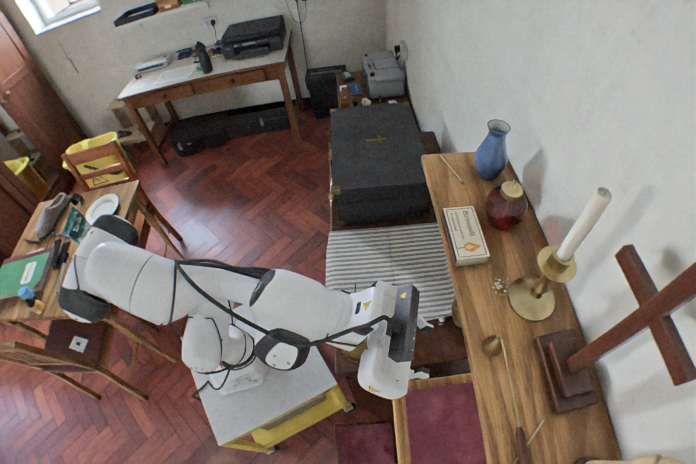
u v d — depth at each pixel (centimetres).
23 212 217.6
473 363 48.5
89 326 140.4
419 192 105.5
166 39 239.4
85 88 261.9
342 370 88.7
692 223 27.0
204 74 213.8
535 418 42.3
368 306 50.7
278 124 278.2
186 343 76.3
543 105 54.5
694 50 23.4
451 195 67.9
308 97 297.9
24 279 121.4
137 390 154.6
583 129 44.2
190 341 76.1
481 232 59.4
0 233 195.6
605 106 38.3
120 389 165.8
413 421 71.6
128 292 48.7
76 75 250.1
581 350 39.4
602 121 39.5
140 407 159.5
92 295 52.6
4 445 145.5
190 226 231.8
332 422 151.1
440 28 108.0
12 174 207.1
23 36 212.2
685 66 24.8
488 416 43.6
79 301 51.4
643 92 31.2
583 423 40.6
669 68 26.8
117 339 184.5
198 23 232.8
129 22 201.7
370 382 51.7
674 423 28.7
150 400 161.8
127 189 151.0
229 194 246.0
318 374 106.9
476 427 68.9
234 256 212.9
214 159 272.6
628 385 37.2
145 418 155.9
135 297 49.0
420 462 66.0
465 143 103.5
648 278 28.2
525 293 52.2
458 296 55.3
